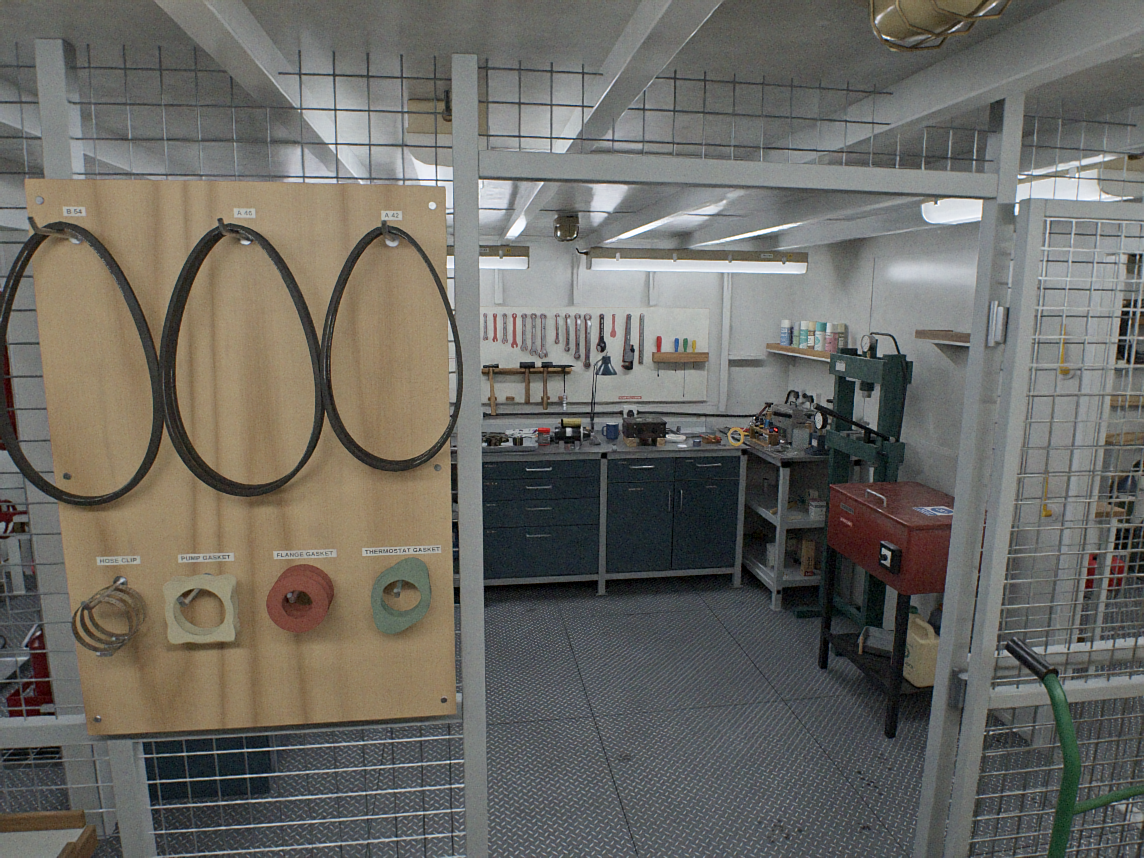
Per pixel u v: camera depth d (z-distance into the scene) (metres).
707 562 4.346
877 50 1.029
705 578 4.537
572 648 3.607
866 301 3.966
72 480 1.051
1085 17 0.807
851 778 2.609
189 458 1.012
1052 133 1.460
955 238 3.223
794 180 1.173
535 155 1.106
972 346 1.304
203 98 1.301
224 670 1.133
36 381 2.004
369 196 1.049
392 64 1.119
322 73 1.162
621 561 4.261
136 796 1.179
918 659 2.883
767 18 0.921
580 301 4.573
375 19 0.935
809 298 4.626
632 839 2.316
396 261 1.070
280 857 2.205
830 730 2.911
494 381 4.628
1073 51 0.827
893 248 3.701
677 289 4.729
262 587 1.120
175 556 1.092
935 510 2.875
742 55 1.064
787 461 3.930
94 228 1.000
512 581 4.187
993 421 1.302
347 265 0.993
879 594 3.523
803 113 1.389
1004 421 1.238
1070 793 1.108
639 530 4.247
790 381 4.921
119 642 1.052
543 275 4.585
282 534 1.111
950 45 0.999
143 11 0.896
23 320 1.973
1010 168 1.226
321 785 2.550
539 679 3.306
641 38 0.795
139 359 1.038
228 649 1.128
